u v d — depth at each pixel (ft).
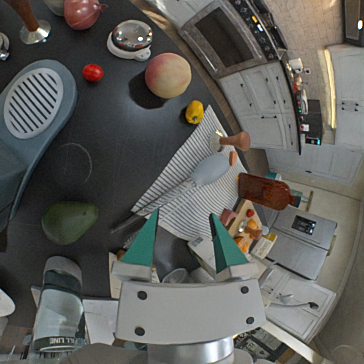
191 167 0.998
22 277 0.322
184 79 0.558
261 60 2.523
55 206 0.437
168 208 0.958
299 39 1.694
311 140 3.803
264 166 8.690
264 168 8.754
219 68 3.719
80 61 0.420
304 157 6.025
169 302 0.193
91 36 0.380
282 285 3.765
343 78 1.199
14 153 0.290
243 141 0.814
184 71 0.530
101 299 0.723
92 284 0.699
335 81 1.492
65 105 0.413
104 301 0.724
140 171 0.790
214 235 0.439
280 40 1.614
